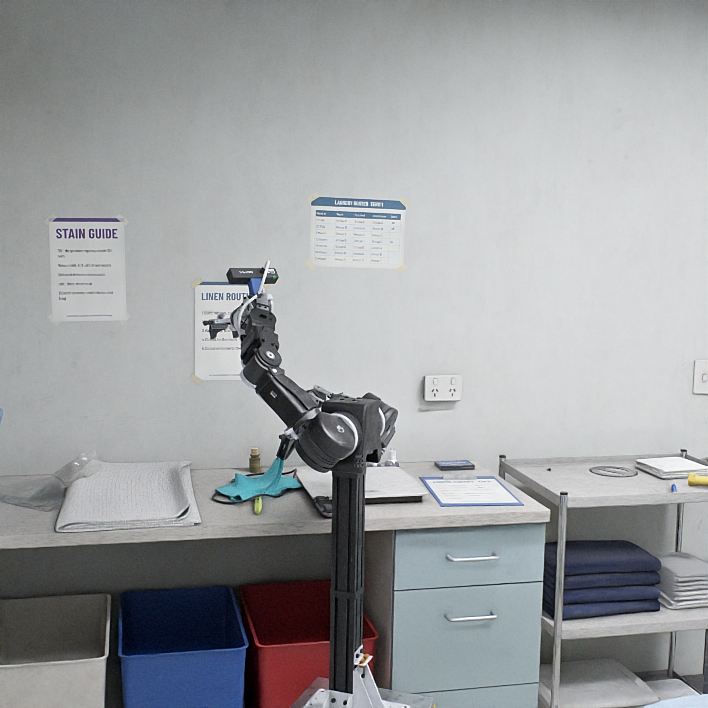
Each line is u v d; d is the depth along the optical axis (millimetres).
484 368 3195
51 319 2878
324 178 3007
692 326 3343
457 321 3156
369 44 2990
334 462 2132
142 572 3026
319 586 3080
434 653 2641
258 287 2351
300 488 2815
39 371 2889
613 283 3260
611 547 3040
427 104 3051
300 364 3059
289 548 3121
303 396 2153
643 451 3358
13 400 2882
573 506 2718
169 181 2907
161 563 3036
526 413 3246
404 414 3153
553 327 3231
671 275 3303
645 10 3172
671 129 3241
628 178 3228
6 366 2867
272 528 2474
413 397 3153
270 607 3050
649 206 3256
